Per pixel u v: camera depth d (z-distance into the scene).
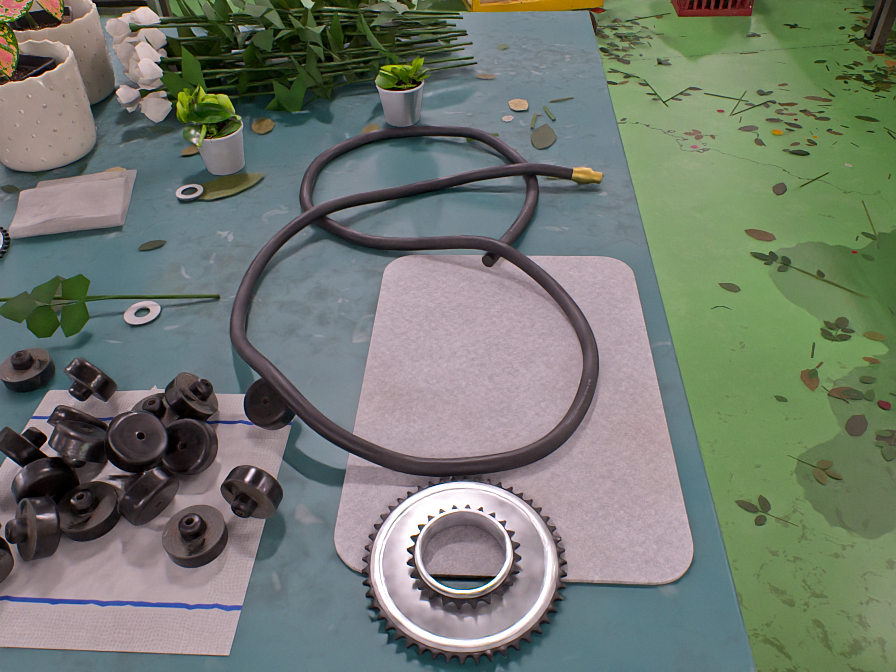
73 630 0.446
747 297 1.847
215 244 0.744
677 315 1.806
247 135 0.916
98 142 0.916
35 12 0.973
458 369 0.595
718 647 0.425
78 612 0.454
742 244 2.013
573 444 0.534
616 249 0.714
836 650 1.191
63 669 0.429
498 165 0.841
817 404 1.579
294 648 0.434
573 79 1.005
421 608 0.440
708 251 1.995
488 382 0.583
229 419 0.567
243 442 0.550
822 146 2.392
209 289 0.689
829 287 1.865
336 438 0.514
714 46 3.028
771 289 1.867
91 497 0.487
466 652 0.420
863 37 3.031
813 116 2.545
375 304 0.665
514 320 0.637
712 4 3.243
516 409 0.561
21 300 0.618
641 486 0.505
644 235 0.730
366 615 0.447
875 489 1.415
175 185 0.832
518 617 0.434
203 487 0.521
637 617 0.440
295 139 0.904
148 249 0.741
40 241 0.758
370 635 0.438
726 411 1.573
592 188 0.798
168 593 0.461
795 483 1.431
